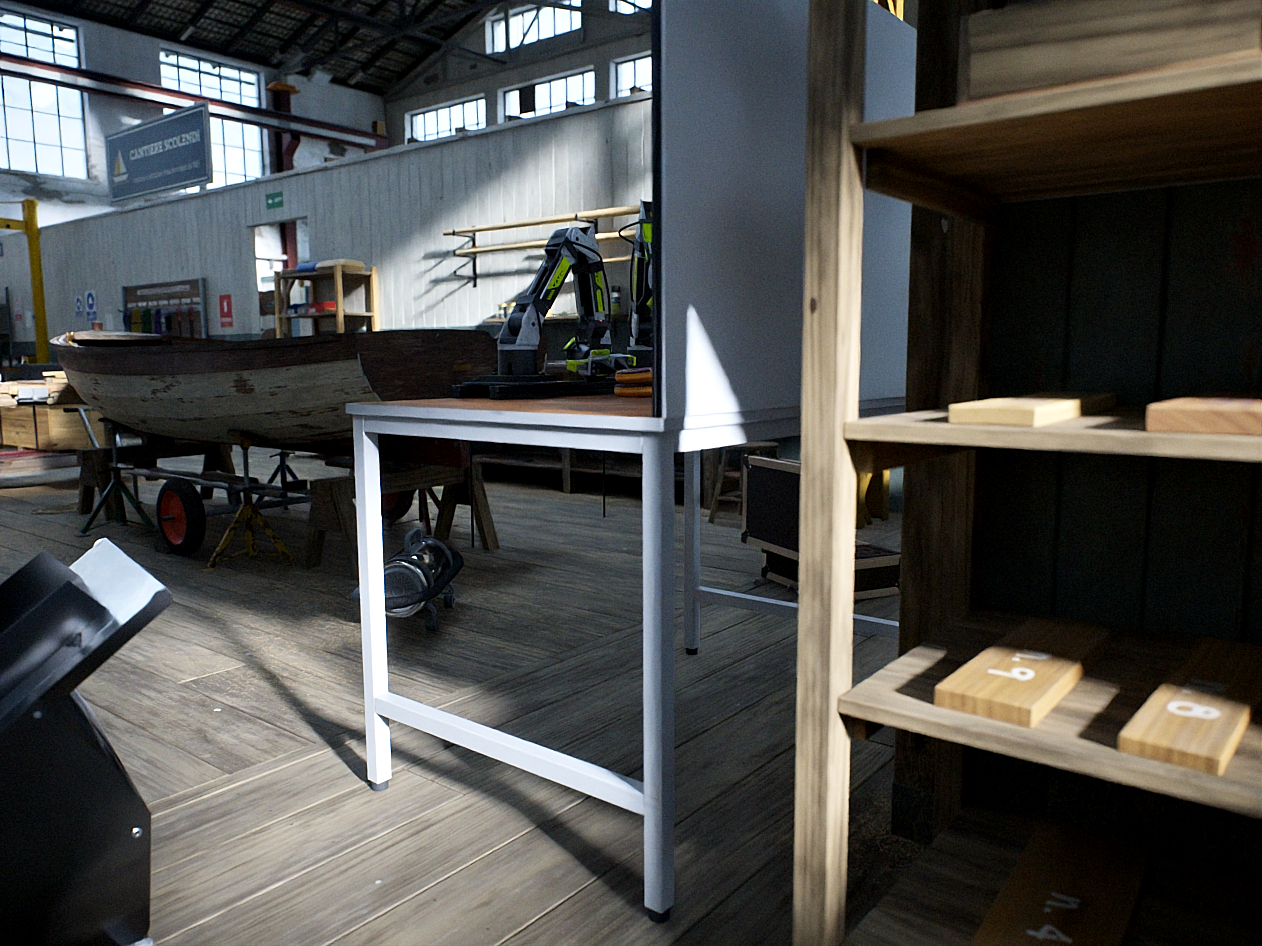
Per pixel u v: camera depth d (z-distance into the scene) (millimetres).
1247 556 1440
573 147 6889
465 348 4064
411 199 8058
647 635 1517
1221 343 1431
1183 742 1025
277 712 2509
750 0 1537
